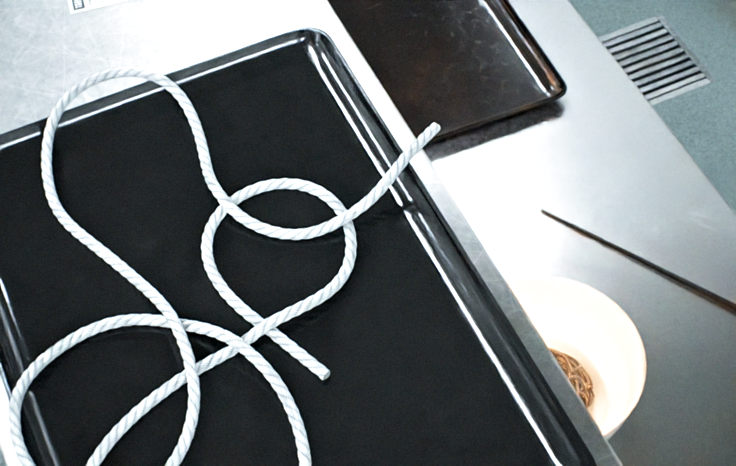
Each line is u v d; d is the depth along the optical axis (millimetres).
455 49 1453
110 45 898
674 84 2551
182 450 688
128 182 801
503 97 1410
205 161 800
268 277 757
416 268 757
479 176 1354
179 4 918
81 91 821
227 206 774
